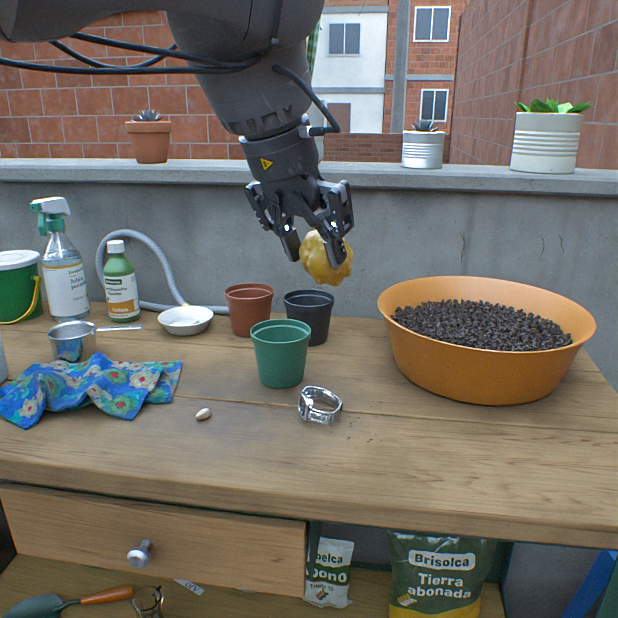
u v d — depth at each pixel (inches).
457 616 41.37
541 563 50.58
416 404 30.03
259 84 17.64
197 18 15.84
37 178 42.94
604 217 38.02
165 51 16.65
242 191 41.57
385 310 34.11
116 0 13.36
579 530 21.32
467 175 37.72
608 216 37.95
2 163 44.91
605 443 26.38
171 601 47.88
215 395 30.88
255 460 25.14
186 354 36.10
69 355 34.06
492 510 21.91
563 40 110.57
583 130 96.85
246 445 26.28
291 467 24.65
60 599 47.24
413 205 39.89
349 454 25.63
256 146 19.68
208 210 42.56
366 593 48.94
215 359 35.41
